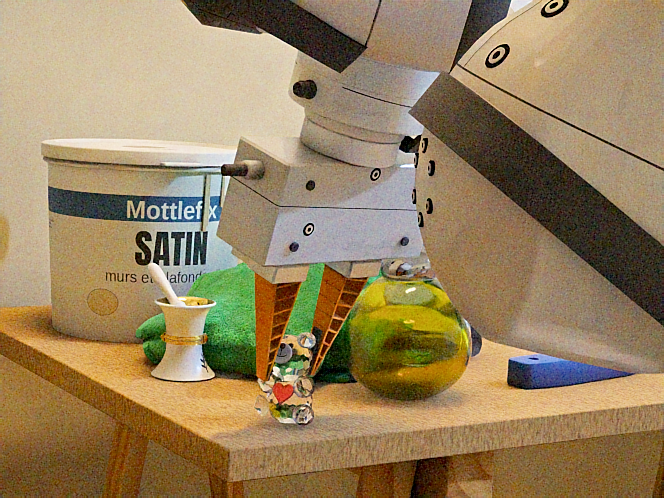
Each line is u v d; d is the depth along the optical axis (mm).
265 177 815
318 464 871
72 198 1149
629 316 380
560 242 369
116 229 1136
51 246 1188
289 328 1014
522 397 1015
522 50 382
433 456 917
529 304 380
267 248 817
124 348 1127
